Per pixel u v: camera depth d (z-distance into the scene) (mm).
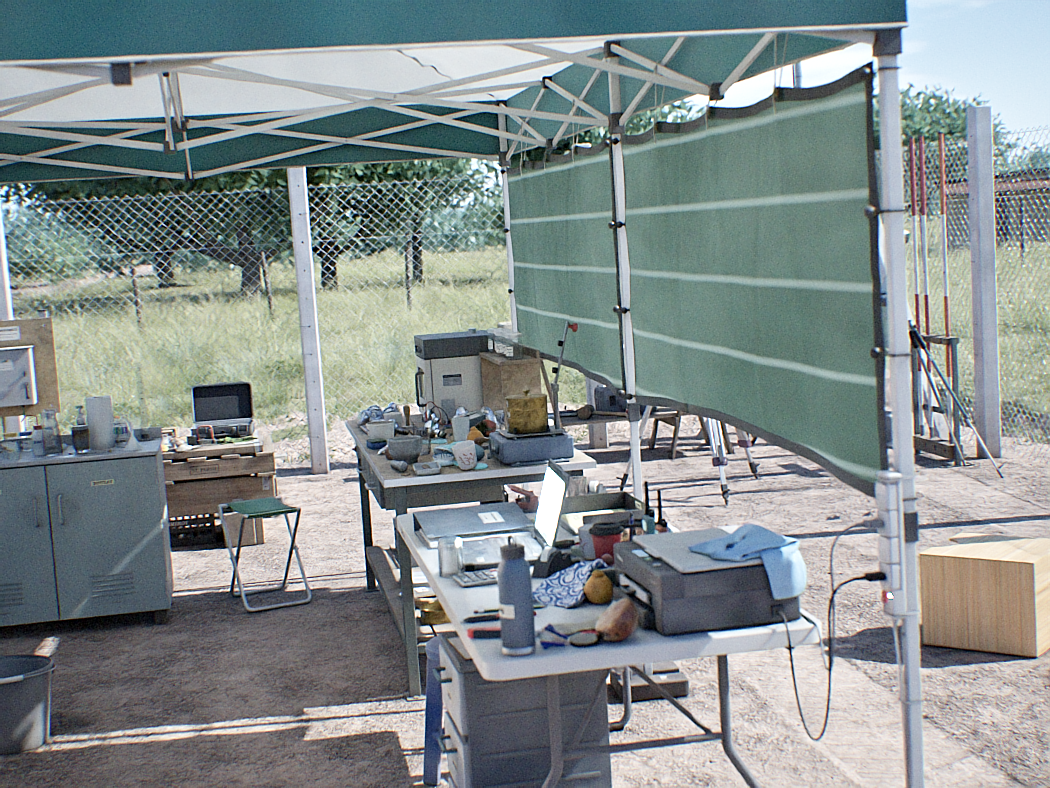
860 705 5166
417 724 5264
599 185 5576
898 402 3154
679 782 4571
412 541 4626
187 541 8693
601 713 3920
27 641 6754
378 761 4923
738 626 3422
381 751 5016
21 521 6719
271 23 2848
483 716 3855
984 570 5634
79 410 7083
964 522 7967
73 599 6788
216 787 4782
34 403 9933
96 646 6592
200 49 2833
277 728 5323
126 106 7066
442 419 6827
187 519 8679
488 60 6452
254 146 7281
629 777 4639
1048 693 5165
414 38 2897
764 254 3791
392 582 6492
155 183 44719
